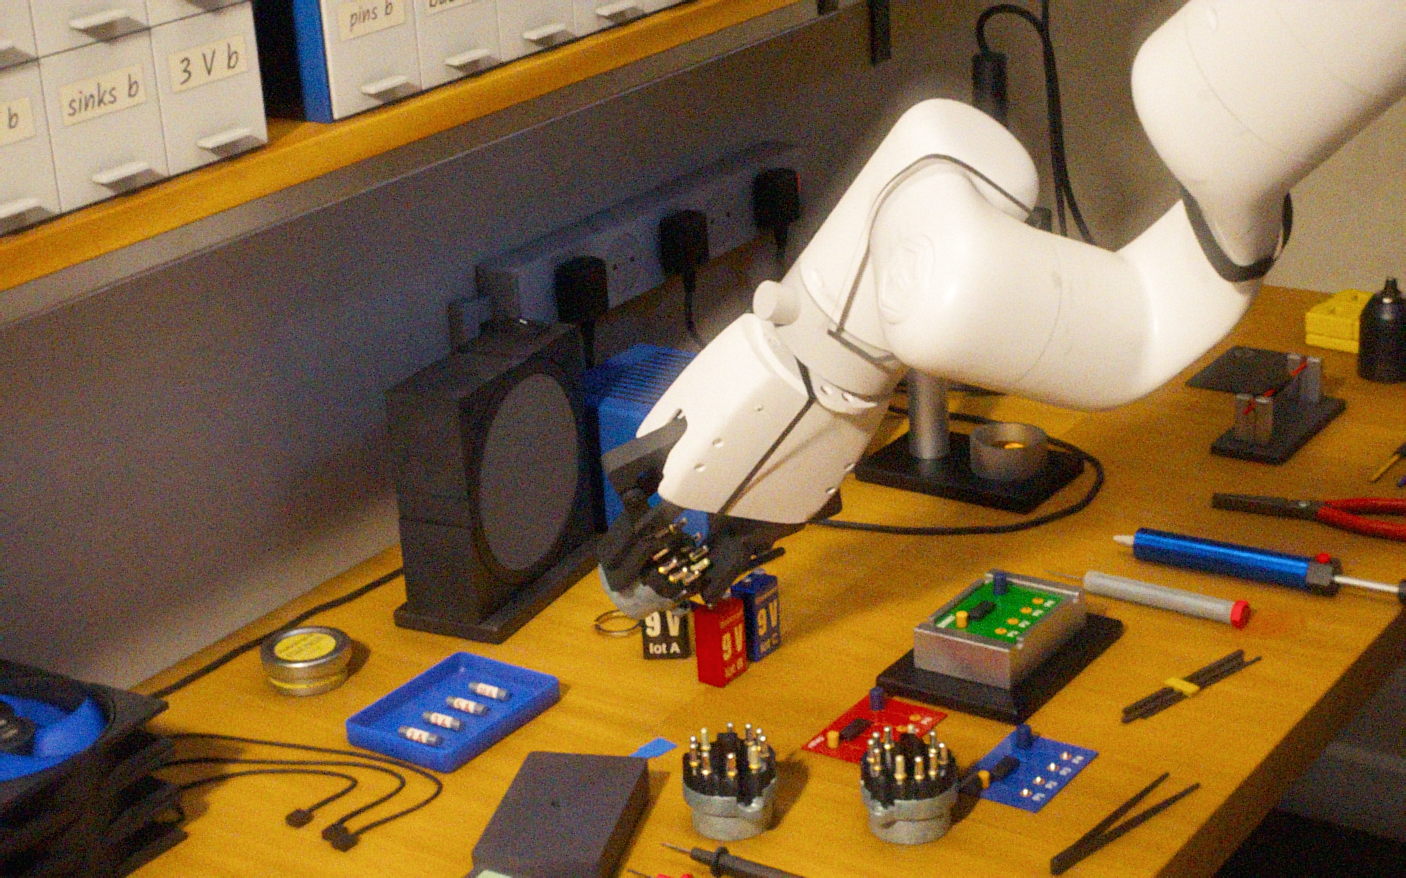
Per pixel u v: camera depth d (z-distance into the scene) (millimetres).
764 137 1909
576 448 1548
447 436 1426
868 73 2022
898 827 1221
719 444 1221
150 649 1454
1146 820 1232
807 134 1960
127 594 1432
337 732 1372
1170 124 990
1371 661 1405
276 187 1211
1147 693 1358
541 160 1687
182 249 1179
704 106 1836
